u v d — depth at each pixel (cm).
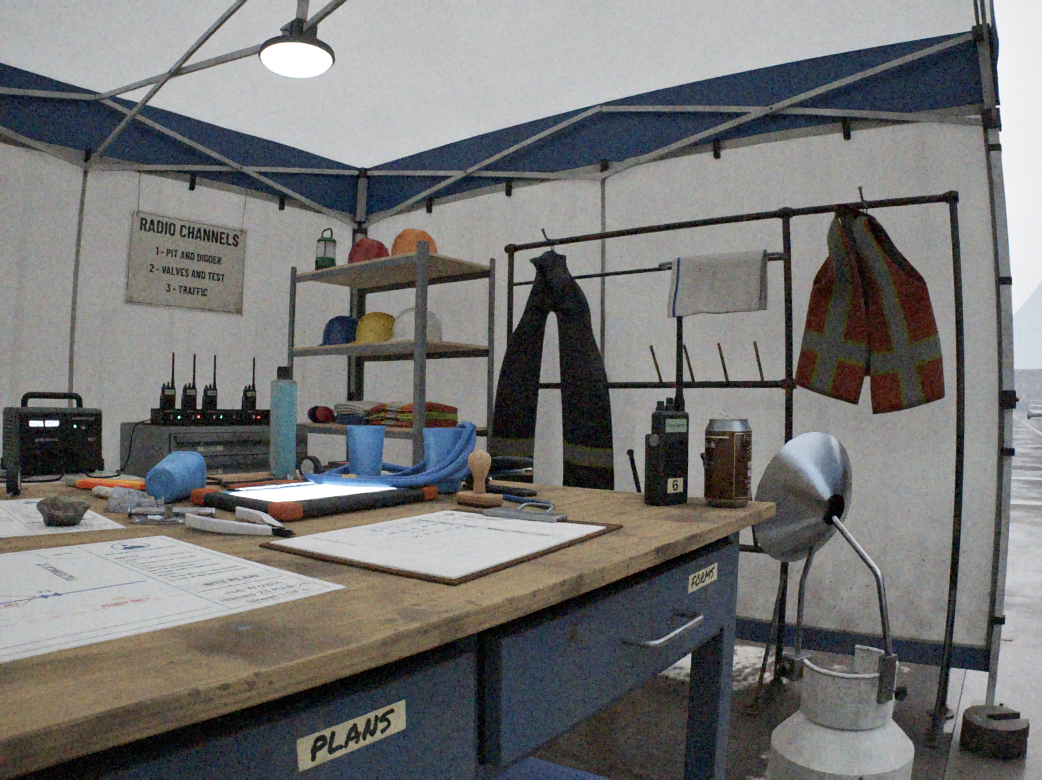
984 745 171.7
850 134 237.2
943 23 212.1
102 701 27.8
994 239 208.5
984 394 210.4
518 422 297.8
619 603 69.6
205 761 33.8
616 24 251.1
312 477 102.3
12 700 26.8
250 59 277.6
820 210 230.8
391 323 321.5
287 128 332.5
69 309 259.4
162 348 294.1
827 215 242.4
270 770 37.1
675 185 277.6
